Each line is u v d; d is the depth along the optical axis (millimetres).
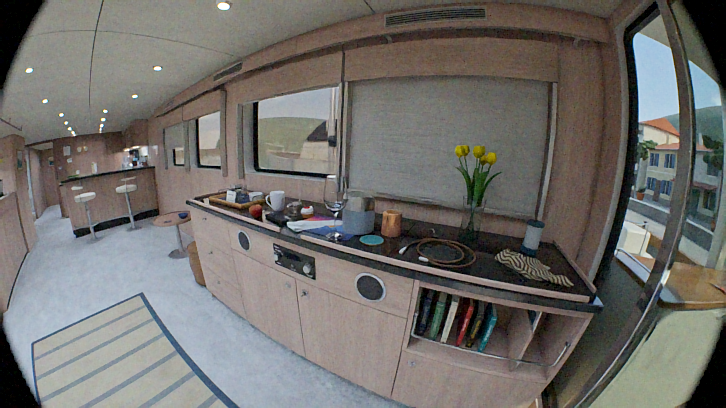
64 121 1452
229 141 1746
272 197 1140
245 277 1142
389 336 762
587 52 576
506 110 819
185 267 1925
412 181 1088
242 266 1129
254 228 957
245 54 1286
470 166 947
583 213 749
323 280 846
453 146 963
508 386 577
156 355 896
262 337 1267
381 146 1123
